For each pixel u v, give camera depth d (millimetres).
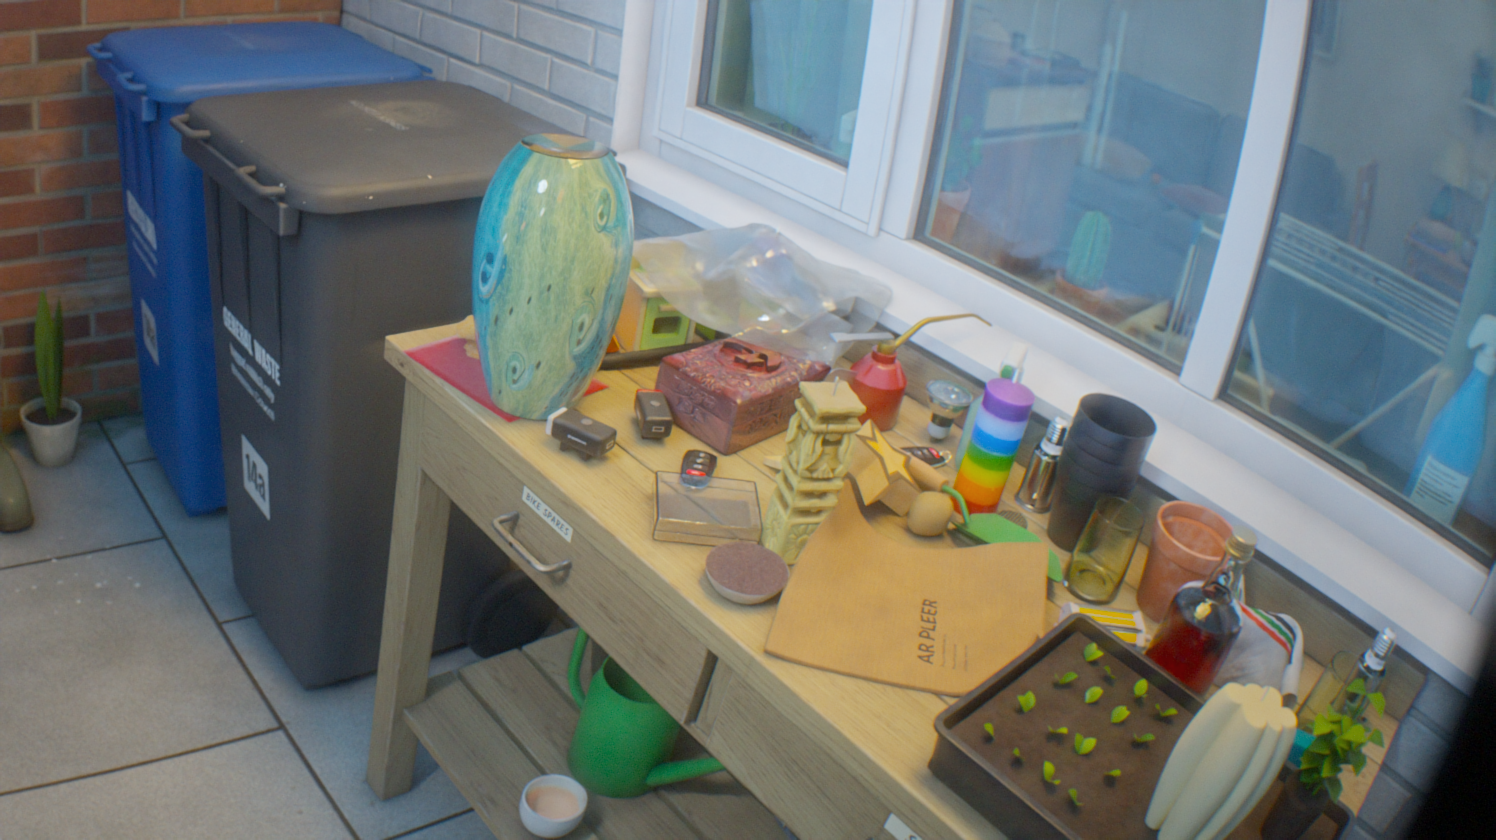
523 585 1947
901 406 1273
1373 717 622
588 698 1436
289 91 1884
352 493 1731
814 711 802
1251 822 530
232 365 1911
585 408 1269
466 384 1311
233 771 1739
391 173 1522
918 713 781
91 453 2644
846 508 980
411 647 1558
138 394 2813
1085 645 769
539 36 1976
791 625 889
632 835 1354
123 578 2213
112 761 1742
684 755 1494
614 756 1396
